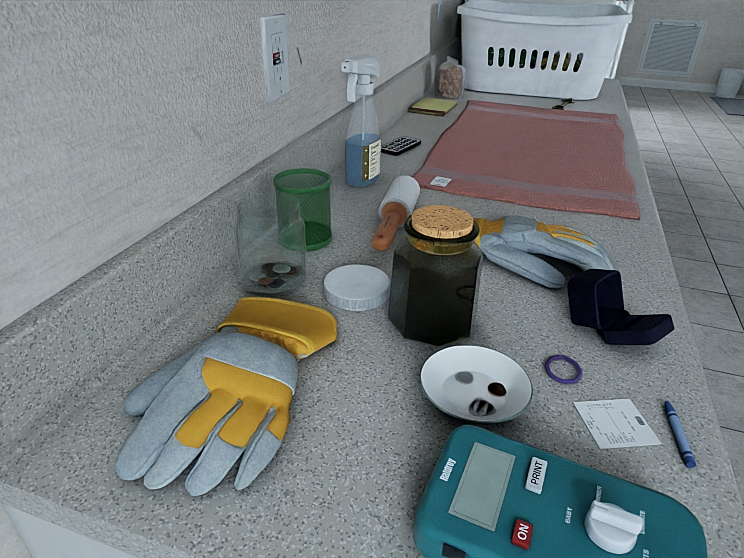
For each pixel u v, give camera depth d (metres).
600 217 0.892
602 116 1.431
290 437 0.478
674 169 3.756
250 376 0.484
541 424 0.497
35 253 0.462
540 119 1.396
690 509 0.424
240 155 0.745
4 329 0.442
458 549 0.358
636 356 0.585
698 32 5.694
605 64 1.543
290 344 0.550
